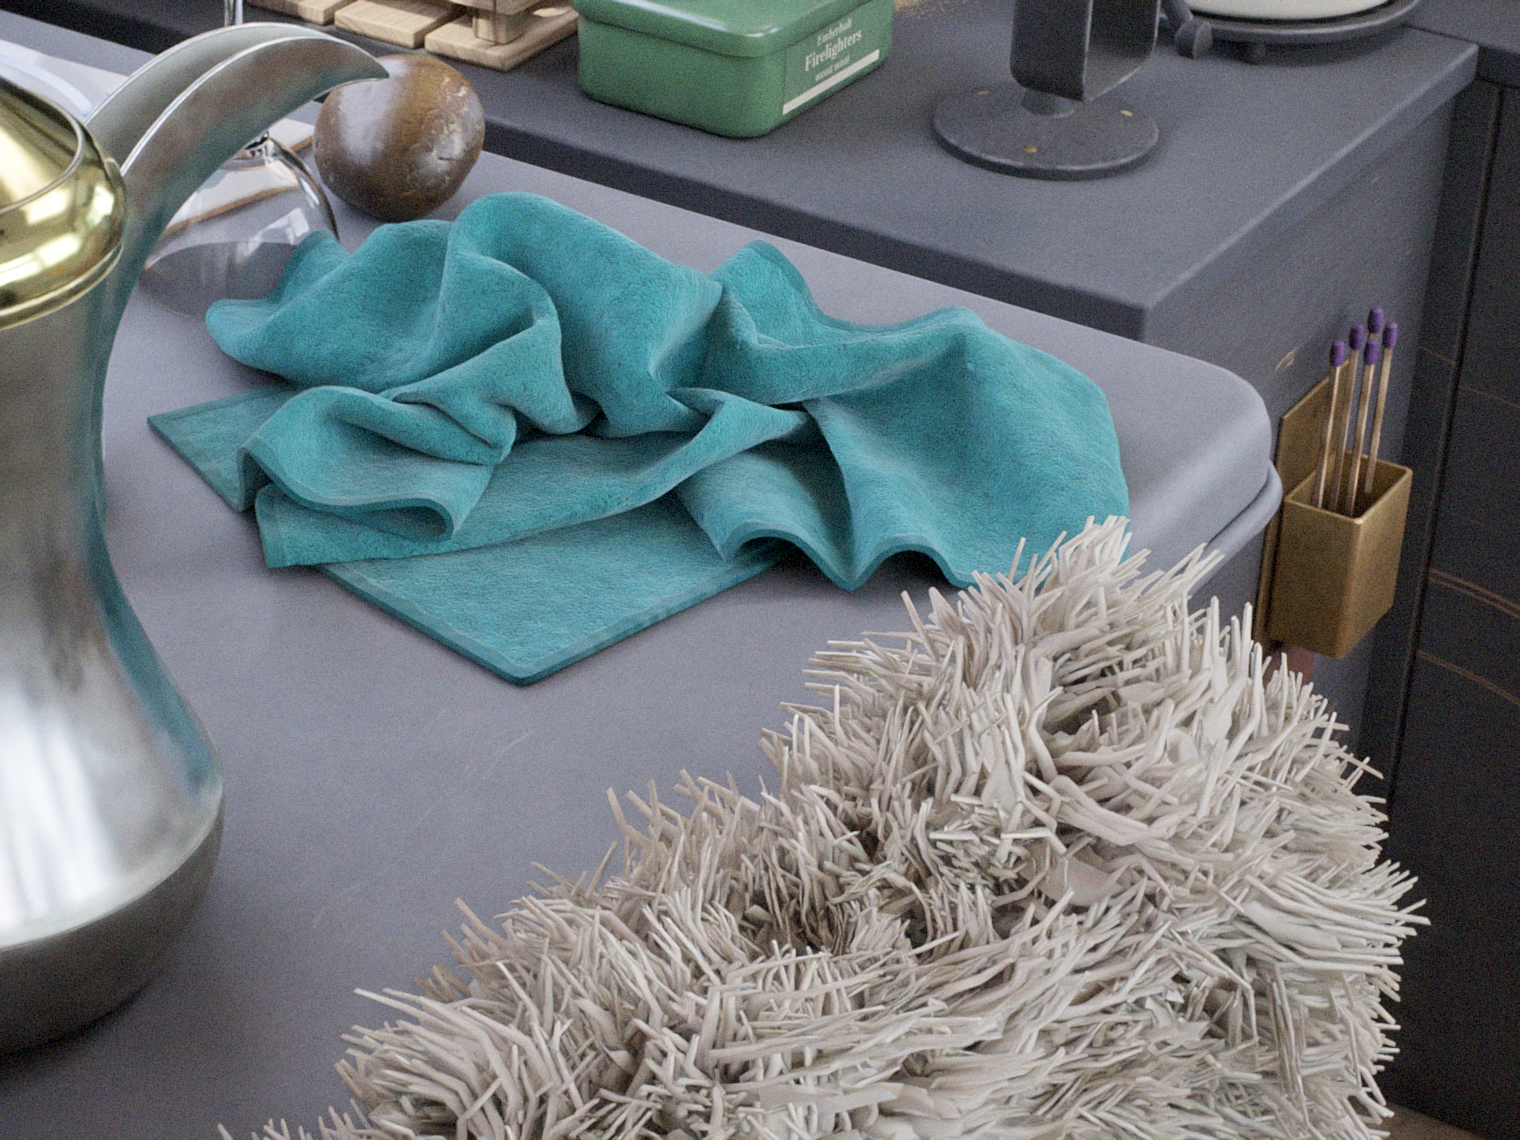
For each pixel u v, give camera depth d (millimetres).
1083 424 1021
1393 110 1635
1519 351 1775
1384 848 1939
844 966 700
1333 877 790
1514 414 1790
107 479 1006
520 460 1002
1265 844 742
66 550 752
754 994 649
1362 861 783
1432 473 1829
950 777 739
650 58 1571
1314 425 1688
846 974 699
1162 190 1543
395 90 1153
